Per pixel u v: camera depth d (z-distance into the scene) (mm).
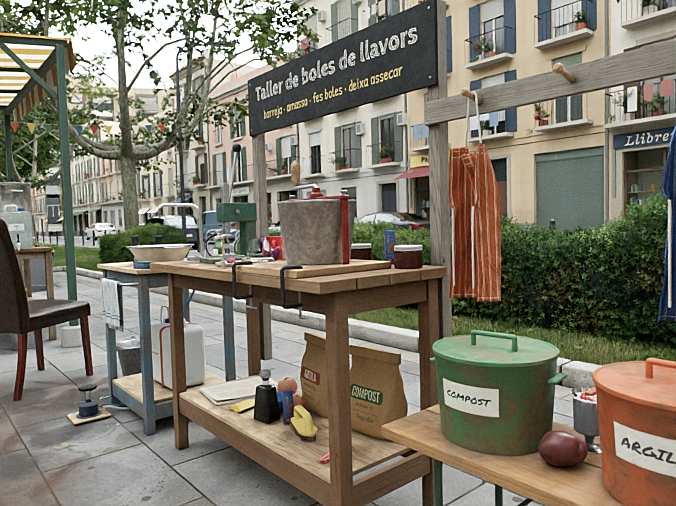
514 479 983
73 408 2741
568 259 3597
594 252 3492
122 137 13231
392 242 1703
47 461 2123
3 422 2570
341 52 1907
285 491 1832
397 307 4883
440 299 1627
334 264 1531
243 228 2087
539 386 1074
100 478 1965
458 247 1495
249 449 1744
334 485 1384
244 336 4398
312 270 1395
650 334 3279
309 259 1526
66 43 4170
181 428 2195
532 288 3862
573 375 2816
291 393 1810
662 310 1118
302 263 1536
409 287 1534
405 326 4078
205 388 2186
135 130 14506
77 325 4244
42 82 4070
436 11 1579
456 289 1513
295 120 2146
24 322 2922
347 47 1880
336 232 1526
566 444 997
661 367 997
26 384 3197
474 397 1086
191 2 9952
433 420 1280
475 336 1216
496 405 1069
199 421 2038
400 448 1593
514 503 1712
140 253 2541
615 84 1185
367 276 1388
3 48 3902
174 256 2583
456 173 1482
